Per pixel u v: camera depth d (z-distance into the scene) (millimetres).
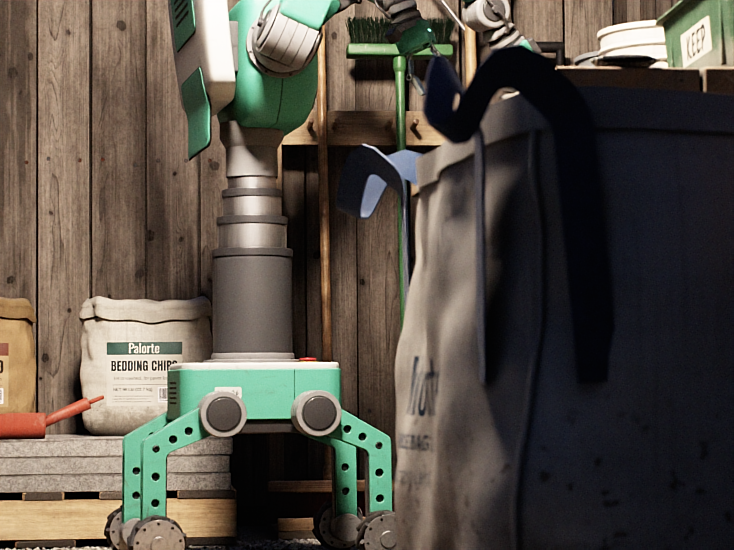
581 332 1938
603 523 1929
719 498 1925
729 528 1922
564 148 1943
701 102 1971
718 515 1923
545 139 1987
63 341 4979
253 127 3877
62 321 4982
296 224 5060
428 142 4973
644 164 1962
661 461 1935
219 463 4451
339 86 5092
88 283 4995
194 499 4429
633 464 1935
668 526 1927
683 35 3021
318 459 5034
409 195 5097
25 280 4977
